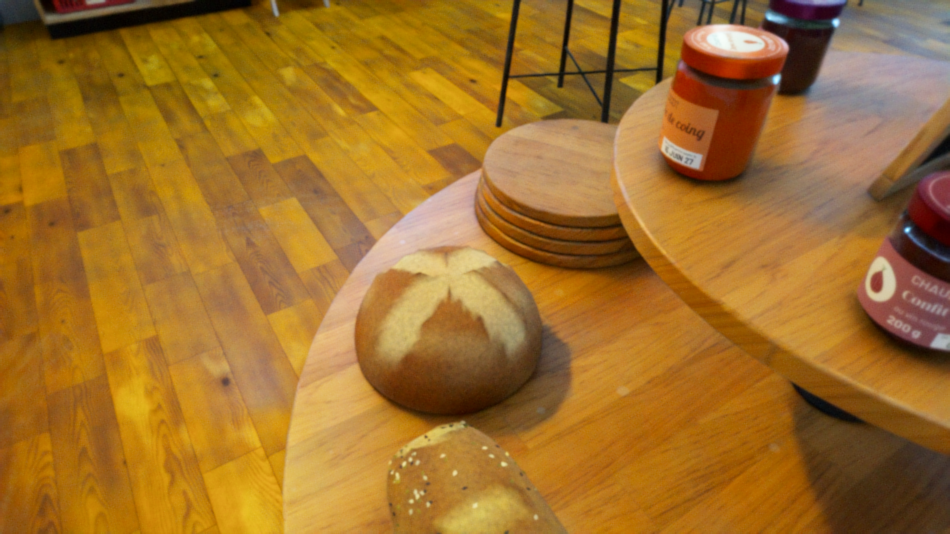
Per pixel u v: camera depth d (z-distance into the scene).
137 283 1.881
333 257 1.972
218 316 1.771
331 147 2.508
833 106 0.562
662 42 2.476
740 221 0.428
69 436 1.466
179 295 1.839
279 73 3.072
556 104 2.799
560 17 3.682
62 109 2.777
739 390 0.616
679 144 0.453
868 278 0.343
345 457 0.559
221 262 1.955
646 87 2.934
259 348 1.677
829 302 0.366
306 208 2.180
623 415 0.593
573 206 0.735
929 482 0.539
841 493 0.531
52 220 2.131
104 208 2.185
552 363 0.643
